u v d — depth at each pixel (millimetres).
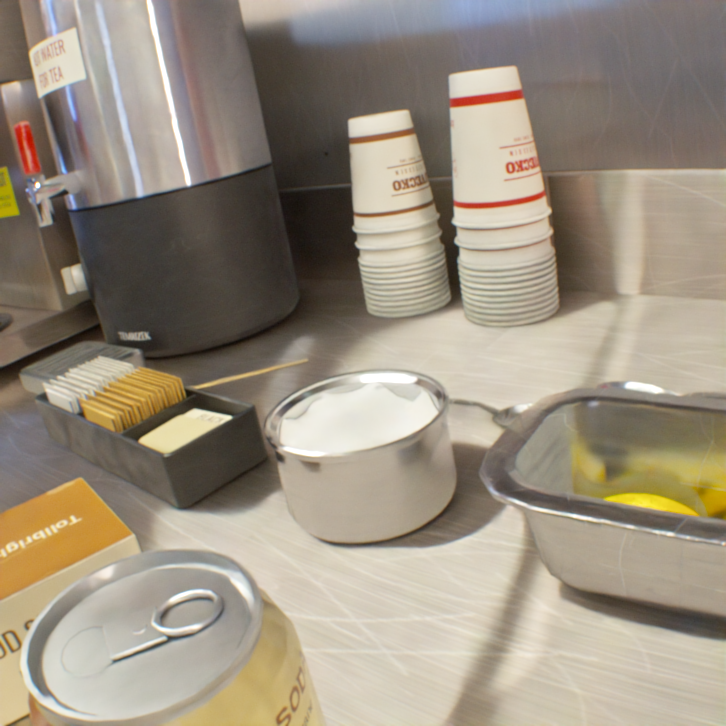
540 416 314
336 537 348
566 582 282
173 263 643
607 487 325
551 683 242
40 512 312
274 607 151
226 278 665
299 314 750
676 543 234
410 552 336
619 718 218
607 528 233
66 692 124
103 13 552
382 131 622
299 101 805
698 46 512
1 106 691
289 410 394
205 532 383
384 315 686
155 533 389
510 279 587
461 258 623
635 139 585
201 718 119
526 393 477
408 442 329
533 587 295
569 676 243
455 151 579
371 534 343
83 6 549
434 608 295
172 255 640
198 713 119
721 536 210
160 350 677
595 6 552
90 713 118
